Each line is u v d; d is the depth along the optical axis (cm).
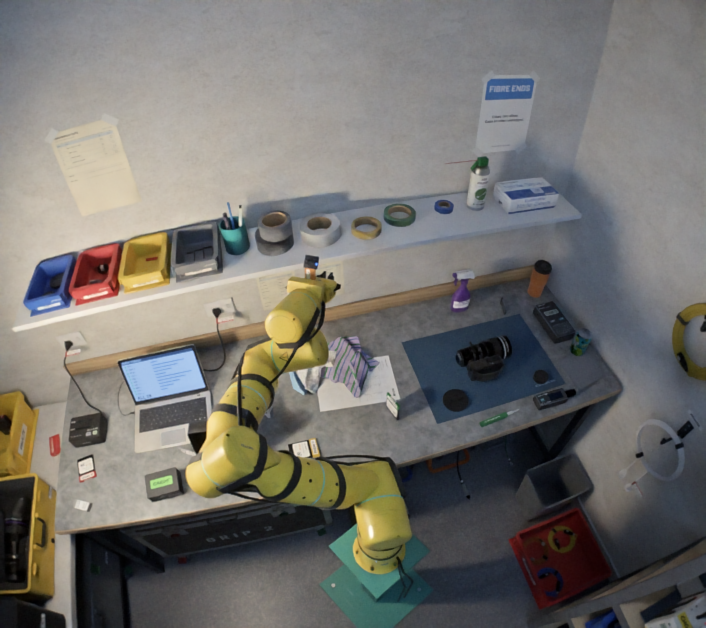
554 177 171.4
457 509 220.2
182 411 160.3
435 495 226.2
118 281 131.0
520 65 131.9
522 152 158.4
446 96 134.6
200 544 183.9
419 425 157.7
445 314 194.8
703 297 120.1
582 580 187.9
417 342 183.9
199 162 128.3
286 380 171.9
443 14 114.4
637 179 137.3
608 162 149.2
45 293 127.1
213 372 174.5
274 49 110.5
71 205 123.5
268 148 131.9
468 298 190.2
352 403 164.5
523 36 124.4
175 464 146.5
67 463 144.0
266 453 82.6
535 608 181.3
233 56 108.7
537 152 160.1
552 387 166.7
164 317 167.8
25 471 153.4
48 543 131.0
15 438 151.0
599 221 162.7
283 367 105.1
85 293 122.5
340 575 196.5
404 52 120.7
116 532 207.4
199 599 186.5
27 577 112.4
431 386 168.9
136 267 137.0
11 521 127.7
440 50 122.6
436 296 200.8
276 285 172.8
